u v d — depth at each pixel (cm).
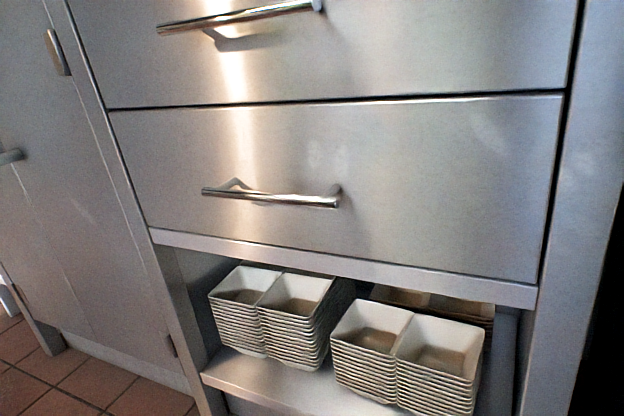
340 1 34.5
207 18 36.1
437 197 38.6
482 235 38.3
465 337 60.8
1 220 87.0
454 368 58.6
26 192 76.0
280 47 39.0
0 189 80.4
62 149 64.0
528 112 31.8
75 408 95.2
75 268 81.2
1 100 65.6
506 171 34.6
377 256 45.1
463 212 38.1
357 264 47.2
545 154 32.6
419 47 33.3
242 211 51.7
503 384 66.5
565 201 33.4
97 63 51.5
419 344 62.4
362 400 67.4
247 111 44.2
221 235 55.8
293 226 48.9
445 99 34.3
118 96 52.6
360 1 33.8
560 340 39.3
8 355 116.1
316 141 41.9
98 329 89.9
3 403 99.6
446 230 39.8
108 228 68.5
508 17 29.6
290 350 70.9
